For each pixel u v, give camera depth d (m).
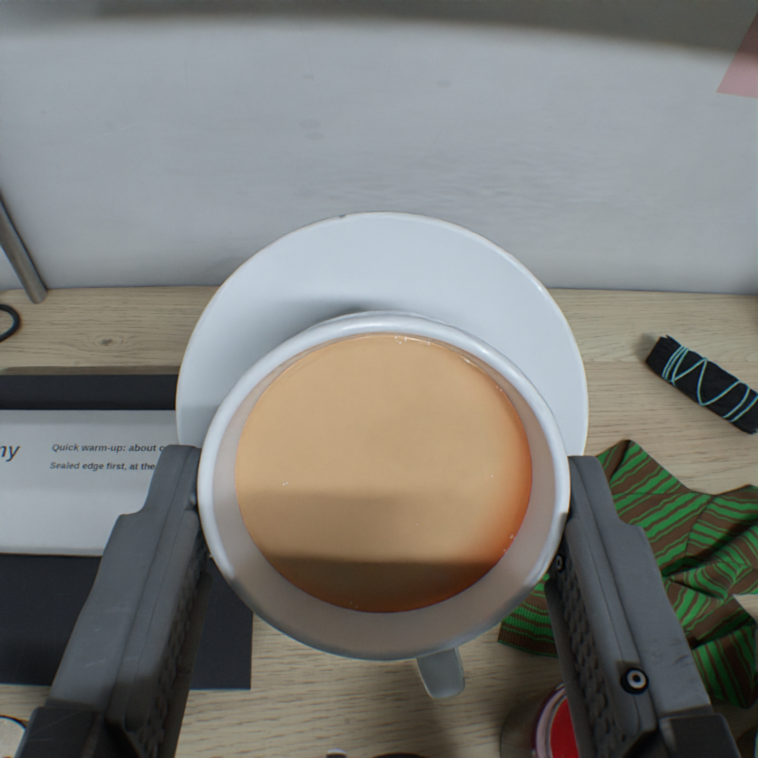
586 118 0.457
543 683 0.408
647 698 0.099
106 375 0.481
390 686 0.403
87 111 0.429
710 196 0.524
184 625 0.130
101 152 0.460
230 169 0.484
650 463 0.497
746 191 0.519
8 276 0.565
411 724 0.390
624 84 0.431
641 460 0.499
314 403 0.147
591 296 0.616
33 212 0.503
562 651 0.131
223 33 0.389
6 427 0.403
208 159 0.475
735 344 0.595
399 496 0.152
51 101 0.419
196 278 0.587
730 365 0.579
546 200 0.526
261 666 0.405
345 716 0.390
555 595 0.142
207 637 0.377
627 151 0.483
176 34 0.387
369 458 0.150
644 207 0.535
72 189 0.487
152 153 0.465
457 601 0.154
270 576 0.152
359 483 0.151
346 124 0.456
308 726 0.385
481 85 0.432
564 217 0.543
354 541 0.154
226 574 0.141
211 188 0.499
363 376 0.146
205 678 0.362
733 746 0.089
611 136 0.471
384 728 0.387
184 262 0.568
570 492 0.141
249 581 0.145
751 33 0.394
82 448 0.398
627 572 0.120
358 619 0.155
